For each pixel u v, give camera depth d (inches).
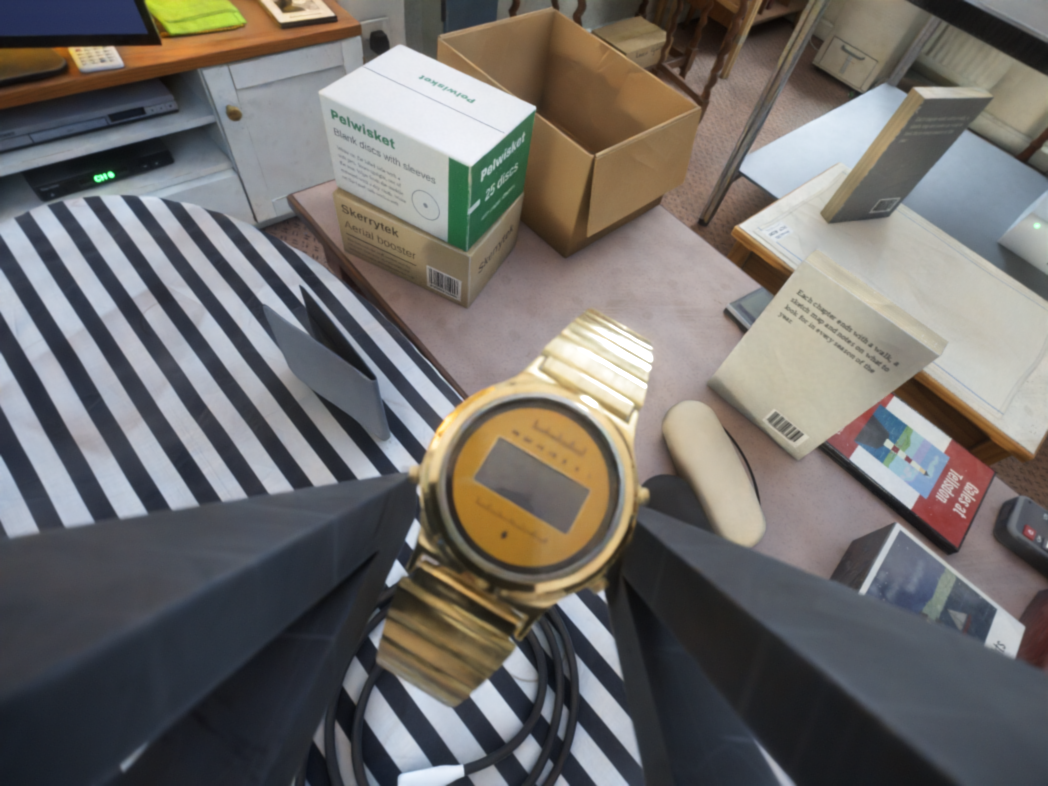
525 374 3.13
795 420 21.78
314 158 57.78
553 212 25.97
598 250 28.02
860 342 17.95
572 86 31.02
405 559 15.95
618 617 3.23
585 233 26.83
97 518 15.15
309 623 2.71
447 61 25.79
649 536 2.84
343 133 20.00
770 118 96.56
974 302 31.06
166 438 16.68
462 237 21.11
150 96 45.66
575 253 27.60
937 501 22.40
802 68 110.17
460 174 18.79
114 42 38.64
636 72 27.56
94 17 37.16
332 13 49.58
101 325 18.42
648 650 2.83
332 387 17.05
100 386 17.25
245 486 16.29
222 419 17.31
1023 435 26.04
